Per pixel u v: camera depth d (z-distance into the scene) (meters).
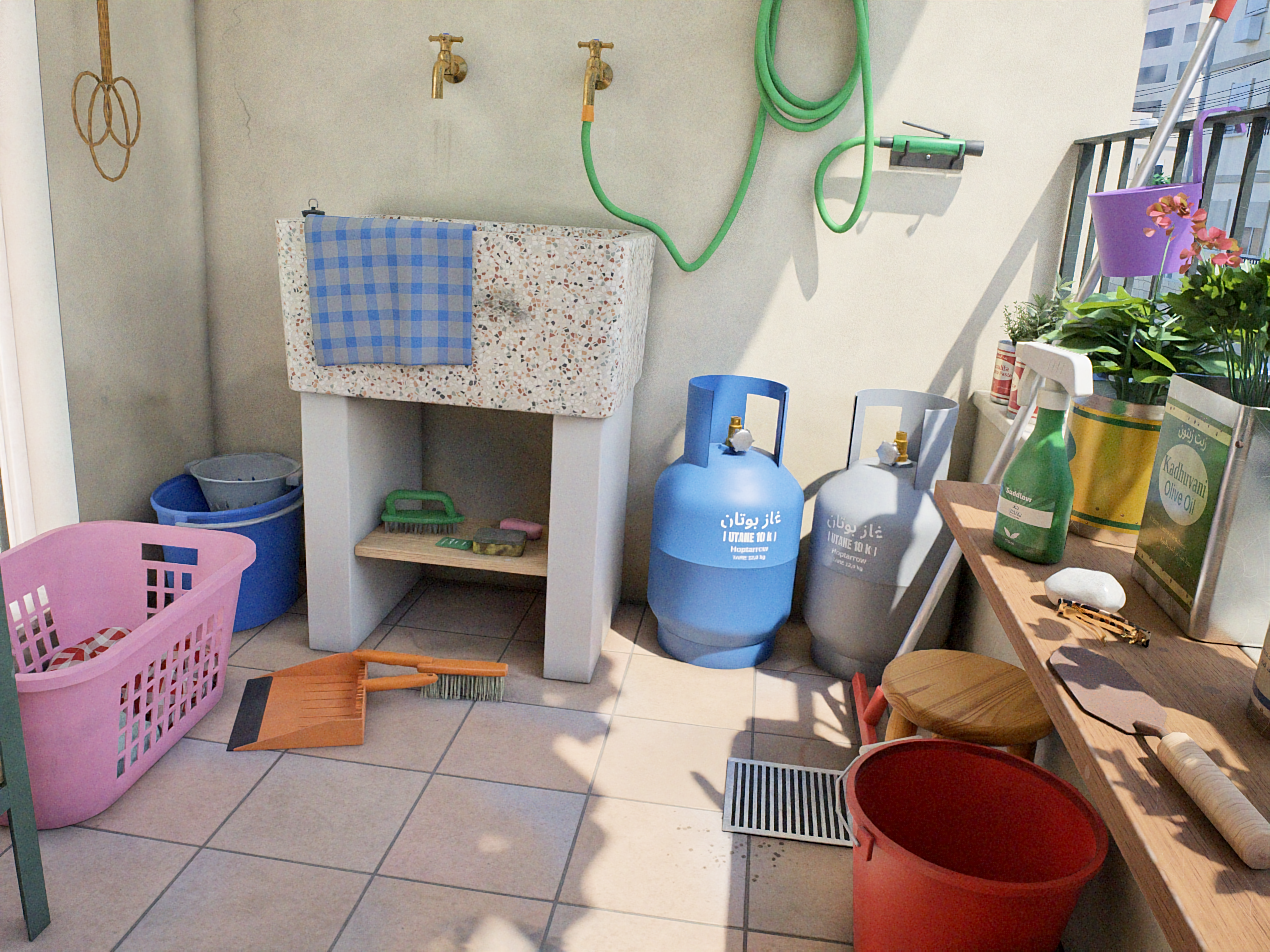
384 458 2.008
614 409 1.726
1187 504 0.904
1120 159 1.888
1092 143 1.834
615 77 1.976
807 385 2.090
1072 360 0.993
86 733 1.333
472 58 2.004
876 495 1.850
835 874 1.387
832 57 1.911
